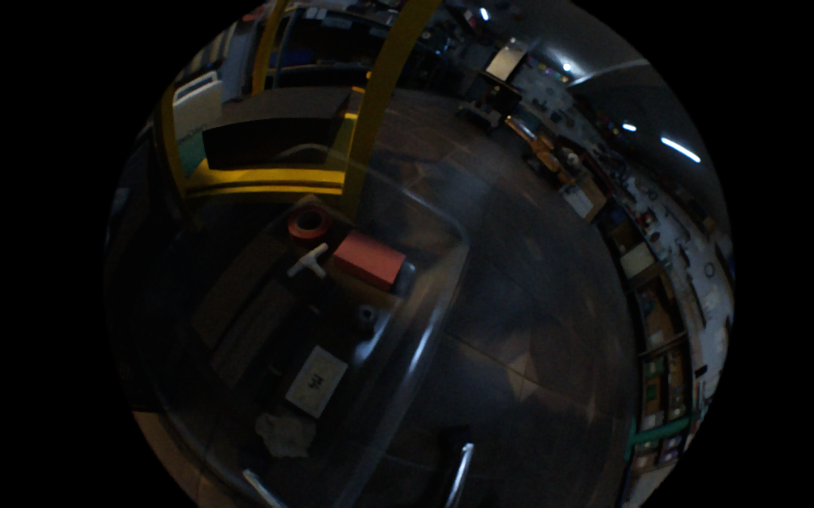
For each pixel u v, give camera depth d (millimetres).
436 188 677
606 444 438
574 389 504
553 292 693
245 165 235
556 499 242
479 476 275
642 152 1724
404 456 263
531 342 513
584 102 2357
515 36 1439
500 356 447
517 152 1997
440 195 663
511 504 232
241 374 114
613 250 2770
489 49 2498
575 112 2884
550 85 2657
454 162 876
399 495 211
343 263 211
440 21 1207
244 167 233
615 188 1500
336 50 1000
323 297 189
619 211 2275
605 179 1549
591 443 412
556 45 914
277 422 97
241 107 173
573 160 1464
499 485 266
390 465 245
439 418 324
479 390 383
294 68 614
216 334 118
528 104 3501
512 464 306
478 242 618
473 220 668
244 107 176
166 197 199
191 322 104
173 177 104
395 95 1402
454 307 461
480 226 673
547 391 453
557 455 349
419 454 273
